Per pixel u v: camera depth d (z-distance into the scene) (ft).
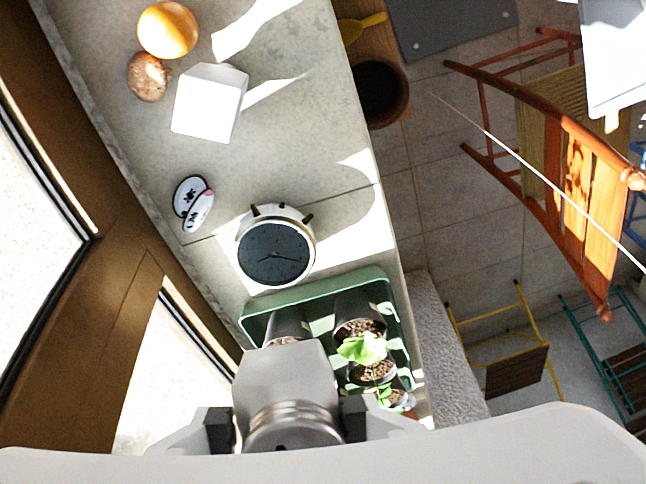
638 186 1.474
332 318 1.723
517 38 3.721
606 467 0.230
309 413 0.415
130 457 0.294
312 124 1.185
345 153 1.259
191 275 1.593
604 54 1.262
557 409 0.329
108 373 0.861
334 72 1.090
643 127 4.510
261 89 1.097
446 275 5.840
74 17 0.871
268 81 1.085
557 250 5.814
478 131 4.410
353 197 1.368
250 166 1.250
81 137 1.002
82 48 0.931
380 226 1.458
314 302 1.648
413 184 4.796
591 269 2.217
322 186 1.326
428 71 3.914
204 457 0.304
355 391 2.112
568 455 0.257
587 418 0.302
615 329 6.135
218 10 0.938
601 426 0.283
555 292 6.480
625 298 5.937
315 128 1.195
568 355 6.143
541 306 6.674
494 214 5.214
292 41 1.019
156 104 1.079
